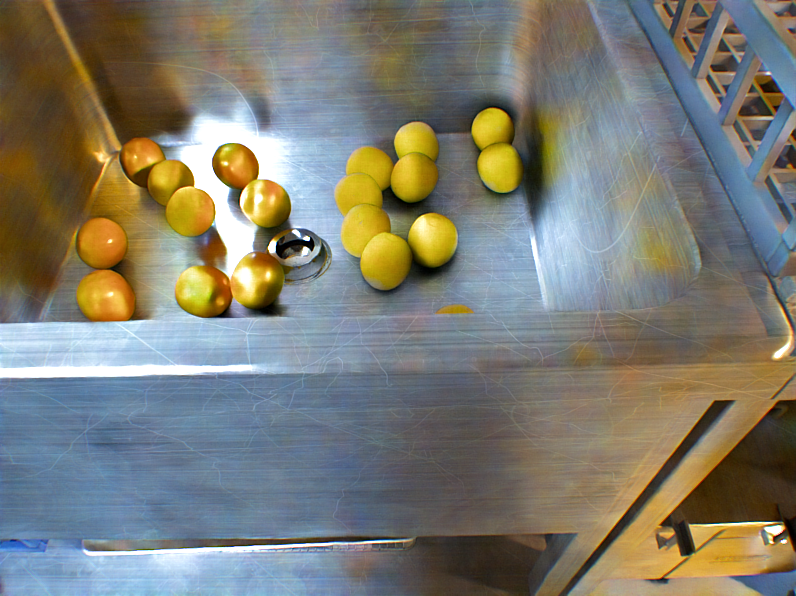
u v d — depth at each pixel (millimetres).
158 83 878
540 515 556
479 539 964
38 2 761
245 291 710
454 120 931
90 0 785
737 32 553
